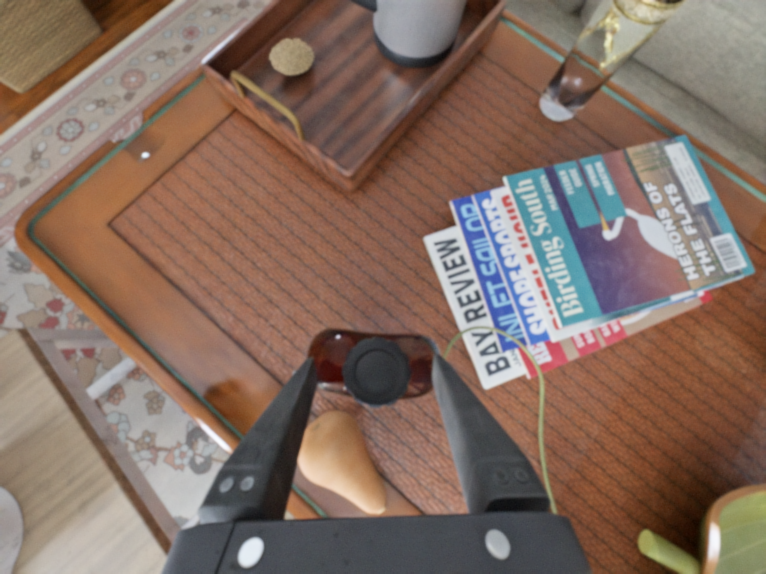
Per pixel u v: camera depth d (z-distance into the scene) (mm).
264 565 63
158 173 367
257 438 102
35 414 387
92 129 932
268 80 384
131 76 974
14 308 819
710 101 632
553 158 394
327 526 70
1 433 381
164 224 358
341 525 70
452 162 387
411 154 388
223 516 83
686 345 351
